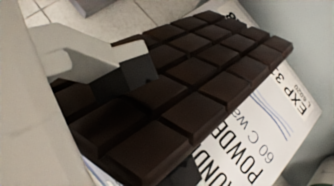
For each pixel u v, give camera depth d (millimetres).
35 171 57
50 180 59
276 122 340
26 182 55
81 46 84
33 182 56
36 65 64
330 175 363
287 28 347
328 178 361
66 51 81
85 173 66
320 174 382
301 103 365
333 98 352
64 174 61
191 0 594
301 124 354
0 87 56
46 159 59
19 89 59
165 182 99
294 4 321
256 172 311
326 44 319
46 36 76
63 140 64
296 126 350
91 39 87
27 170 56
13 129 56
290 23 340
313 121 364
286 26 346
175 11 571
